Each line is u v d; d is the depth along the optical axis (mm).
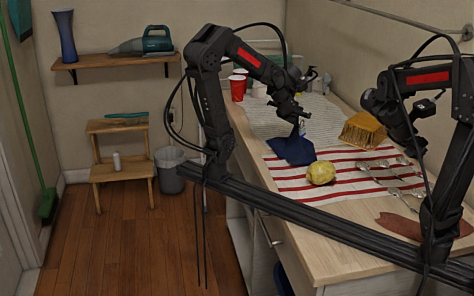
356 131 1477
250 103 1742
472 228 938
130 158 2585
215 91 984
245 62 1011
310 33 2084
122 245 2143
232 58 984
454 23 1030
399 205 1048
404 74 797
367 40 1516
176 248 2126
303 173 1207
